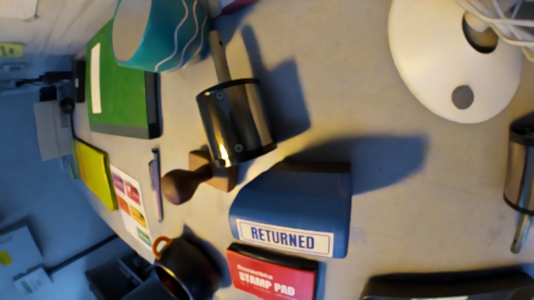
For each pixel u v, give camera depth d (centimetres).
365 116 14.4
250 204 10.6
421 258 14.0
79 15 21.2
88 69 30.6
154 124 23.6
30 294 48.9
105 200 38.1
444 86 9.9
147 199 30.2
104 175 34.7
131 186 31.6
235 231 10.6
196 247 24.8
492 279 9.6
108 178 35.8
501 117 9.4
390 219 14.9
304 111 16.3
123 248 154.4
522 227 7.0
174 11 12.2
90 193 51.6
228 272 25.1
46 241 79.8
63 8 16.8
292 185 11.6
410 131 13.1
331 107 15.3
